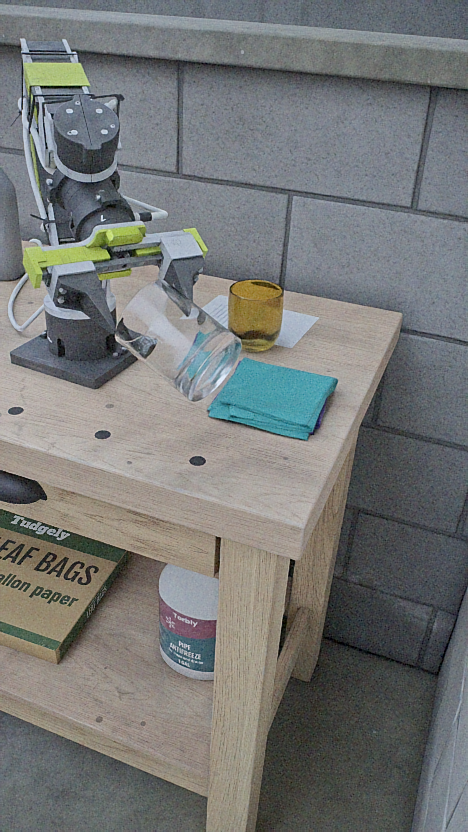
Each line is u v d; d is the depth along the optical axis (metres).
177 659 1.228
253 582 0.814
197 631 1.167
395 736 1.436
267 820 1.278
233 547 0.797
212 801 1.103
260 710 0.940
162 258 0.707
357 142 1.064
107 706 1.187
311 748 1.404
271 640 0.882
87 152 0.637
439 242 1.094
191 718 1.177
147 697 1.206
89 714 1.173
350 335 1.056
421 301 1.152
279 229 1.180
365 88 1.022
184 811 1.284
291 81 1.054
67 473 0.770
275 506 0.705
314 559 1.344
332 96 1.044
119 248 0.679
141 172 1.225
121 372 0.923
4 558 1.416
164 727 1.160
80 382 0.886
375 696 1.515
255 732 0.964
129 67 1.135
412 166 1.052
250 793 1.053
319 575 1.361
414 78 0.968
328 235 1.154
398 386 1.245
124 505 0.762
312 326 1.076
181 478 0.736
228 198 1.186
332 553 1.326
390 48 0.961
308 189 1.128
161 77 1.124
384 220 1.108
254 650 0.875
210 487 0.726
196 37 1.048
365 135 1.054
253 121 1.105
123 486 0.748
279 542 0.705
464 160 1.020
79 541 1.470
